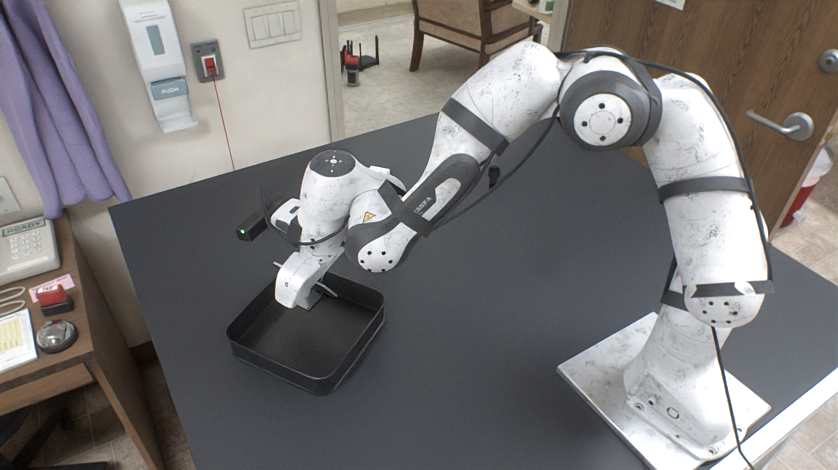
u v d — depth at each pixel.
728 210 0.778
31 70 1.357
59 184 1.525
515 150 1.759
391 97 3.883
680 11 1.851
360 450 0.995
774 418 1.063
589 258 1.388
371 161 1.695
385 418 1.044
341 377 1.096
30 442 1.794
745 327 1.229
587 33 2.207
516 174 1.659
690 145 0.746
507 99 0.772
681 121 0.737
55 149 1.470
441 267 1.353
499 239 1.435
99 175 1.562
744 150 1.825
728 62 1.772
